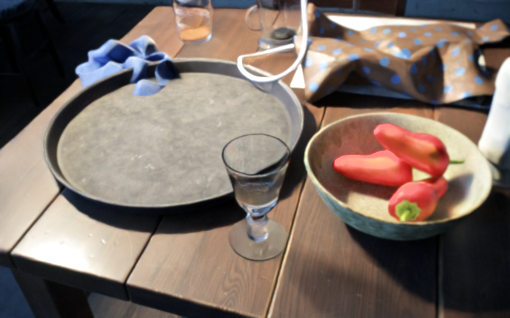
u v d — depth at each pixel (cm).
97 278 47.1
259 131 62.9
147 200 54.3
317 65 66.4
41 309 68.2
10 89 245.2
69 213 54.6
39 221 54.0
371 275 43.8
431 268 43.7
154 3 322.5
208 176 56.6
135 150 62.2
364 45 79.8
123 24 300.7
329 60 65.2
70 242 51.0
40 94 237.6
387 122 53.2
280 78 68.9
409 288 42.2
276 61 79.1
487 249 44.6
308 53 68.7
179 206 50.3
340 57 64.5
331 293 42.7
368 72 64.5
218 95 71.3
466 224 47.3
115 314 131.5
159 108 70.0
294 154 59.0
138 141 63.8
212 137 62.9
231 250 47.8
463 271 43.0
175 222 51.7
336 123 52.6
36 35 300.6
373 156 49.7
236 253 47.4
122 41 92.0
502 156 47.4
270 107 67.2
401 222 40.2
